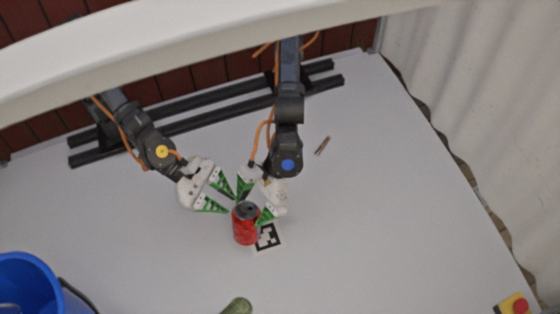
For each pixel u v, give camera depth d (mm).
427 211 1060
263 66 1831
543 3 683
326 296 939
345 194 1090
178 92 1759
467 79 1009
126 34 153
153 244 1007
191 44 156
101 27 156
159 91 1712
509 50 819
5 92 138
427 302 924
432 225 1037
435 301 925
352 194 1090
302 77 1272
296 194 1090
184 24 155
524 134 849
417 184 1106
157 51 152
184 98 1278
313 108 1251
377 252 999
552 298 870
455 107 1101
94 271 959
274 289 948
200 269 973
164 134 1168
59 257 974
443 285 946
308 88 1247
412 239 1017
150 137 762
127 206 1065
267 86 1290
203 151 1164
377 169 1132
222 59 1704
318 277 965
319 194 1090
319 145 1176
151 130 767
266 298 936
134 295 930
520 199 940
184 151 1164
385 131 1204
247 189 911
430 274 964
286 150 747
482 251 992
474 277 954
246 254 997
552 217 810
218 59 1696
